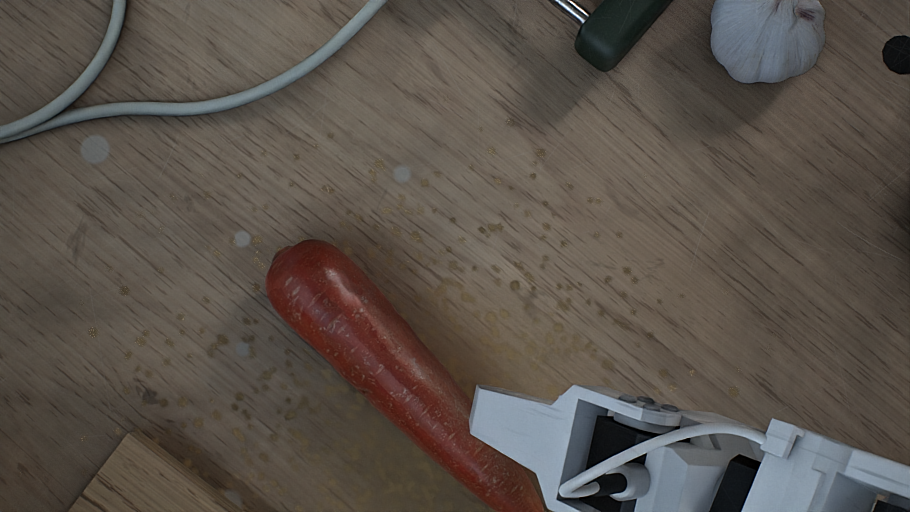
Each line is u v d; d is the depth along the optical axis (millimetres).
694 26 495
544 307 480
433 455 448
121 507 451
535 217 485
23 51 492
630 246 483
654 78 492
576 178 487
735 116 491
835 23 496
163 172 486
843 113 491
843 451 304
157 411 473
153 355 476
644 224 485
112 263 481
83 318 478
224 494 470
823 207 486
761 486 316
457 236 483
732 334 479
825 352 478
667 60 493
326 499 469
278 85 476
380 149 488
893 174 488
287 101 490
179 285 480
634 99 491
